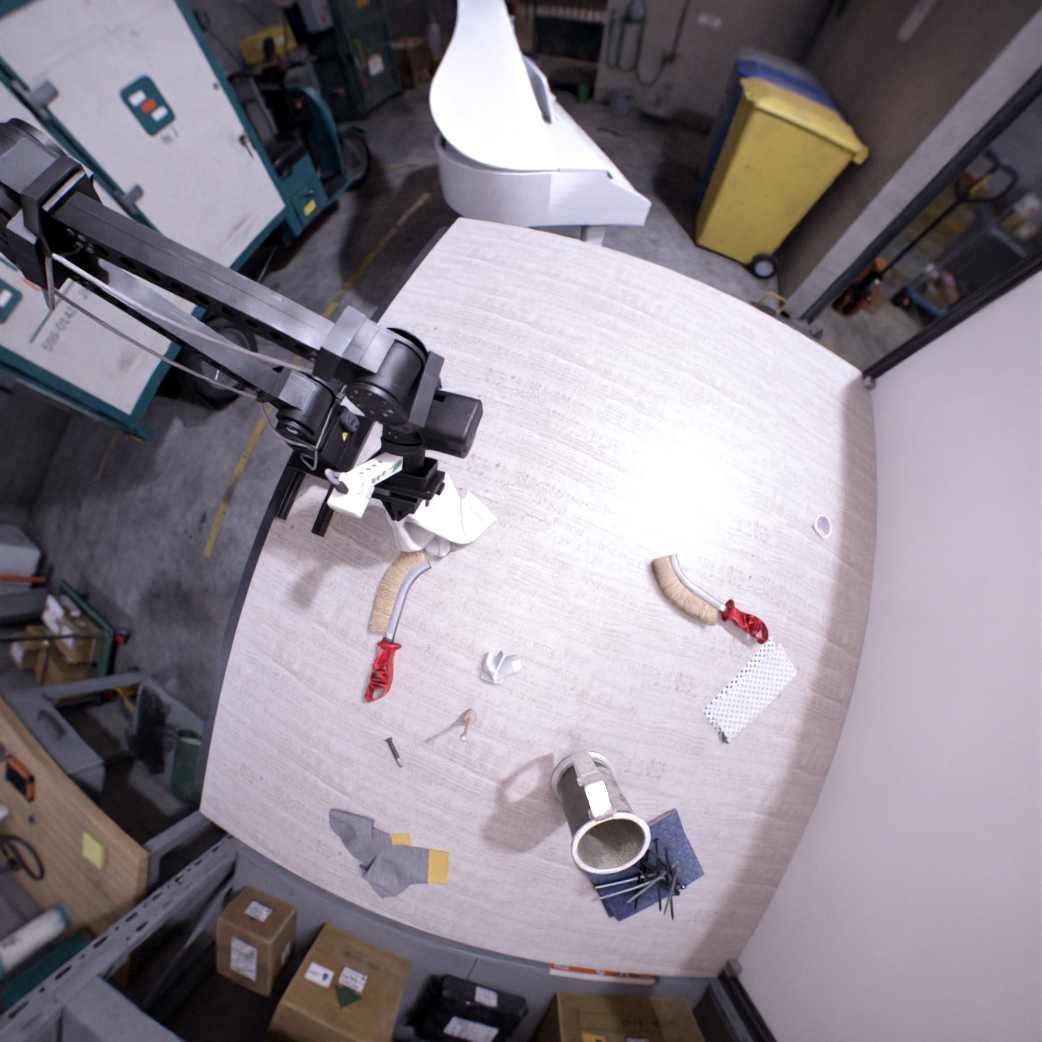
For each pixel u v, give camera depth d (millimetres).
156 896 379
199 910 611
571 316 693
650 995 512
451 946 564
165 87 476
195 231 852
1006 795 201
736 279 1758
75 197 118
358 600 584
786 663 551
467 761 533
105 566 1401
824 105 903
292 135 1262
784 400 664
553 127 861
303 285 1736
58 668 949
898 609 491
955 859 219
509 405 649
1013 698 237
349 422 562
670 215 1882
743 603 581
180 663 1314
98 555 1413
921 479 494
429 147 2096
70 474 1523
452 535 582
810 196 1128
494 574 593
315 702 548
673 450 635
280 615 577
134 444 1549
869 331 1739
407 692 555
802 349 698
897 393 582
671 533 605
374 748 535
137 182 577
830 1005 235
